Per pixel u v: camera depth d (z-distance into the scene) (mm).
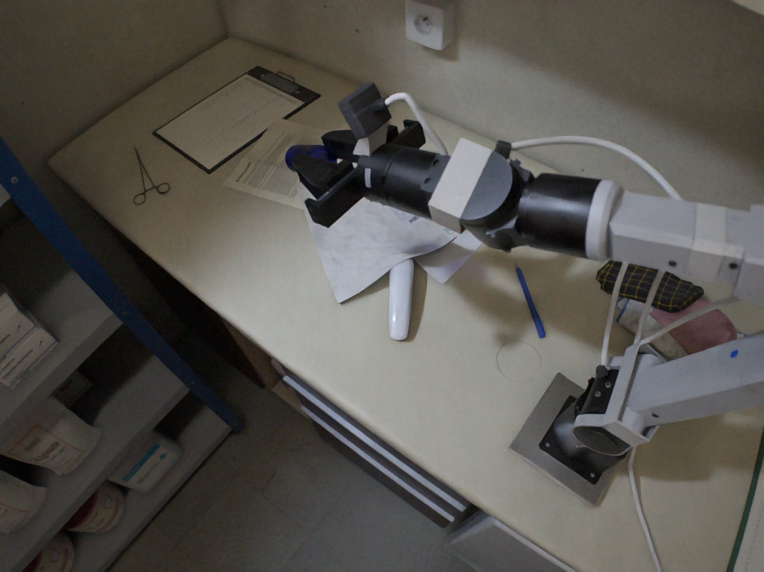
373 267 747
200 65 1141
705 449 583
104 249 1254
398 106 1007
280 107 1011
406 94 360
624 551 520
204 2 1113
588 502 548
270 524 1351
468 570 1265
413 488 1041
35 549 905
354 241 800
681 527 529
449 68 876
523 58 763
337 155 508
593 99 734
